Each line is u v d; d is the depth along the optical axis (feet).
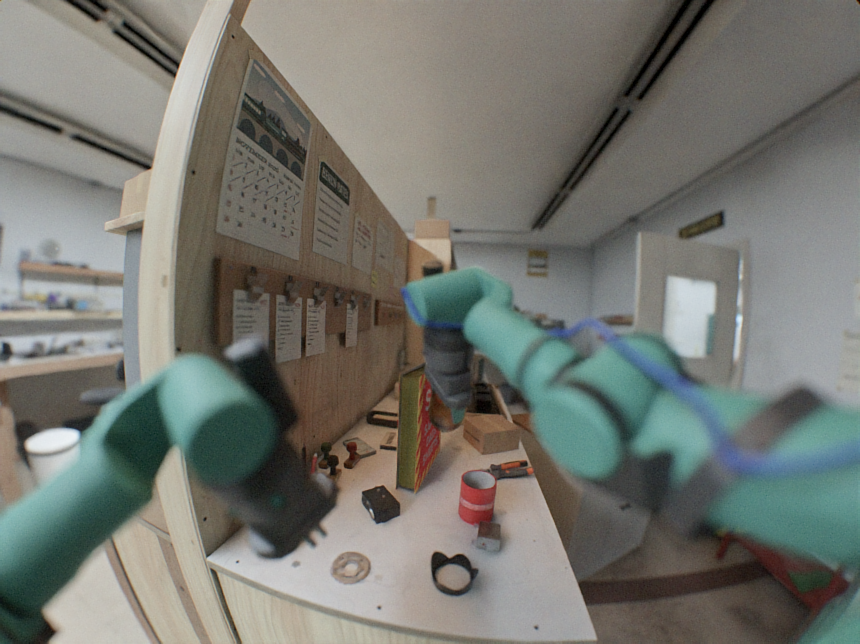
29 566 0.224
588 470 0.590
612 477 0.550
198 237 1.223
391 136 6.213
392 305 4.770
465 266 15.639
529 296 15.190
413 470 2.163
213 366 0.693
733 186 5.133
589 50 3.241
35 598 0.210
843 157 2.142
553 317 15.051
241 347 0.711
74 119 3.500
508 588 1.256
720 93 3.148
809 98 2.178
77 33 1.741
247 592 1.231
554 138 5.766
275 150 1.684
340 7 2.824
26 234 4.631
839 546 0.169
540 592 1.213
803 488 0.245
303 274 2.227
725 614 2.441
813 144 2.702
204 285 1.297
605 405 0.542
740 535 3.338
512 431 2.954
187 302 1.202
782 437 0.303
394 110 5.257
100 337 7.610
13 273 4.406
